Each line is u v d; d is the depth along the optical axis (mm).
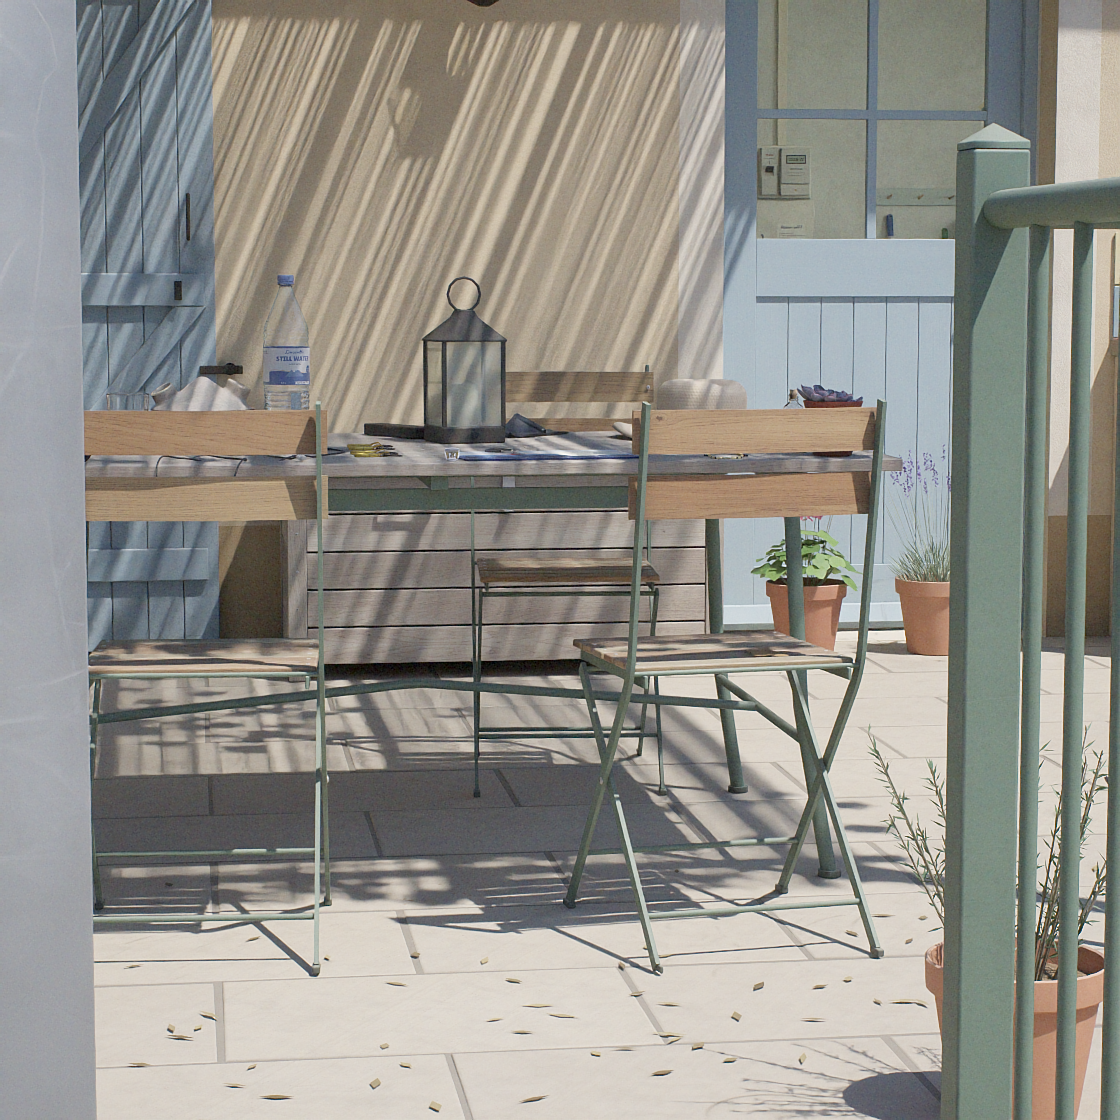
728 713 5272
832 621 7245
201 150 7092
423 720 6184
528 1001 3763
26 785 378
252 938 4116
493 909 4320
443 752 5756
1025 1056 2094
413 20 7194
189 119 7079
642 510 3888
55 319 377
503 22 7230
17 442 373
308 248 7219
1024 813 2074
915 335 7718
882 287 7680
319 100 7181
